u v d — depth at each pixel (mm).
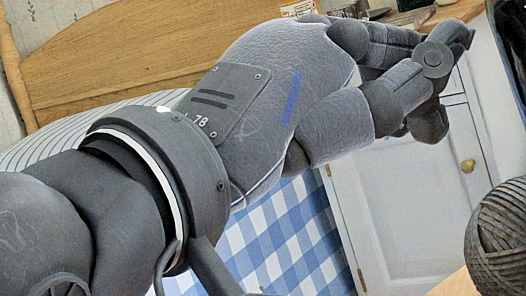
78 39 3097
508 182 593
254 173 461
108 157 482
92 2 3124
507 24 487
